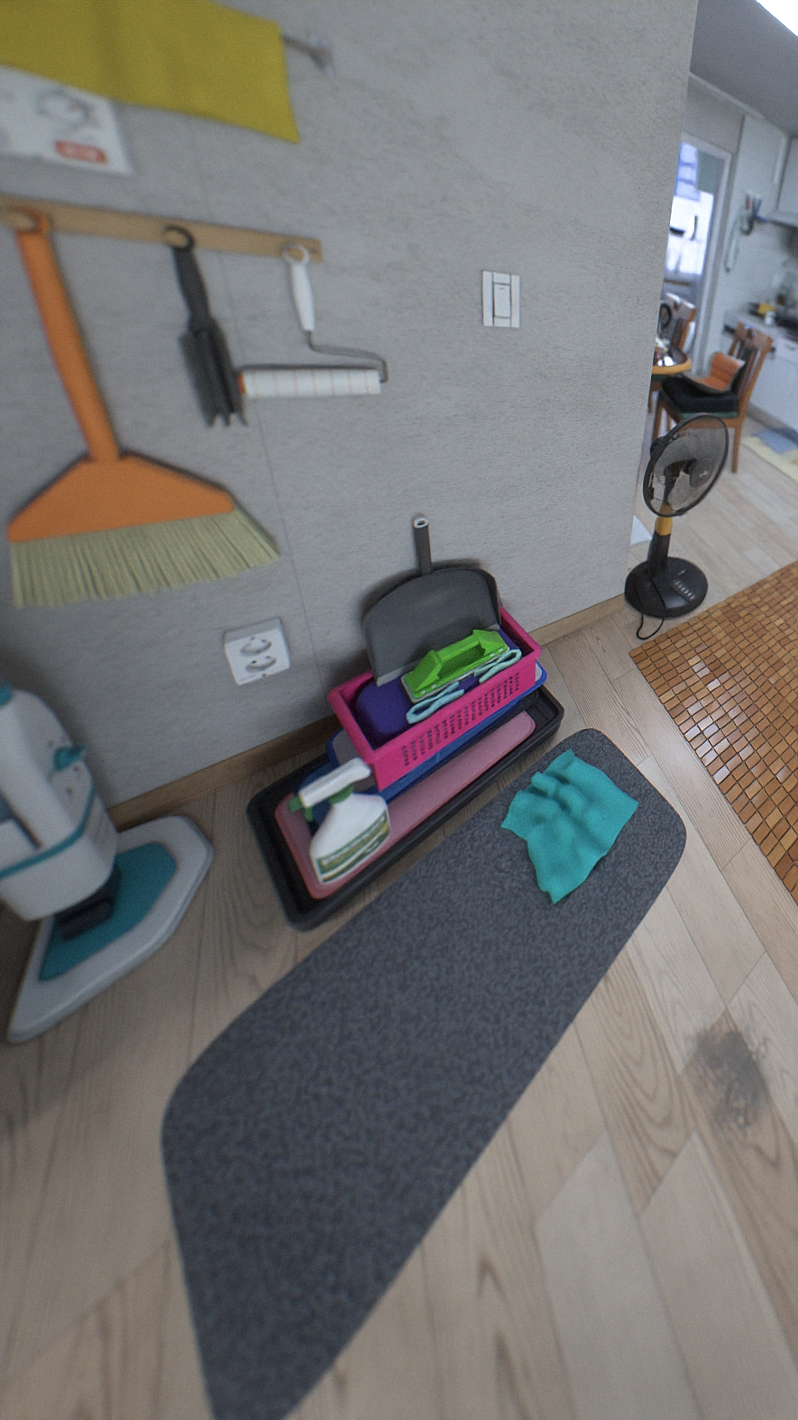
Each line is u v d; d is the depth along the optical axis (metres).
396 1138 0.655
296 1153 0.629
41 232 0.538
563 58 0.855
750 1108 0.759
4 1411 0.478
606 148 0.974
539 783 1.066
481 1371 0.546
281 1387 0.512
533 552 1.279
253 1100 0.655
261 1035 0.702
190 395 0.701
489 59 0.783
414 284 0.839
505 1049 0.745
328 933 0.815
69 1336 0.512
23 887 0.650
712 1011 0.844
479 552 1.161
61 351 0.576
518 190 0.893
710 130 3.016
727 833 1.103
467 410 0.997
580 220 0.998
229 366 0.676
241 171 0.647
